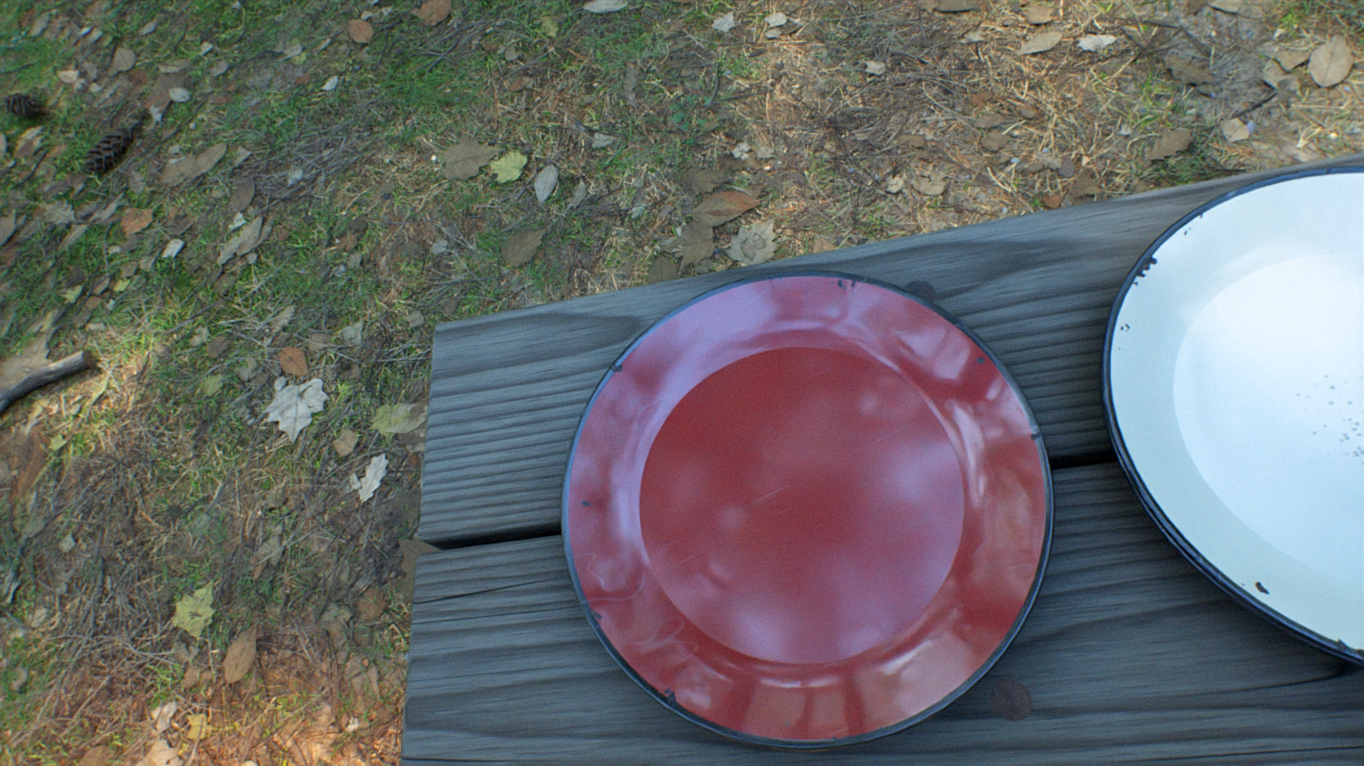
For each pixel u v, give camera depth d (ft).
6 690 3.207
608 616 1.217
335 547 3.126
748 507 1.294
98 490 3.518
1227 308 1.247
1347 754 1.015
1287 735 1.037
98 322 3.958
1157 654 1.107
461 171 3.790
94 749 3.006
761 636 1.207
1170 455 1.158
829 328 1.373
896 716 1.068
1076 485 1.221
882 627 1.174
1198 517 1.104
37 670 3.216
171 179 4.268
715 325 1.404
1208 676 1.083
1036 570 1.098
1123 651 1.117
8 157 4.699
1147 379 1.204
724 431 1.359
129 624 3.200
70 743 3.048
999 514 1.174
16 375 3.929
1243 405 1.184
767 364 1.392
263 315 3.722
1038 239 1.401
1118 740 1.077
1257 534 1.112
